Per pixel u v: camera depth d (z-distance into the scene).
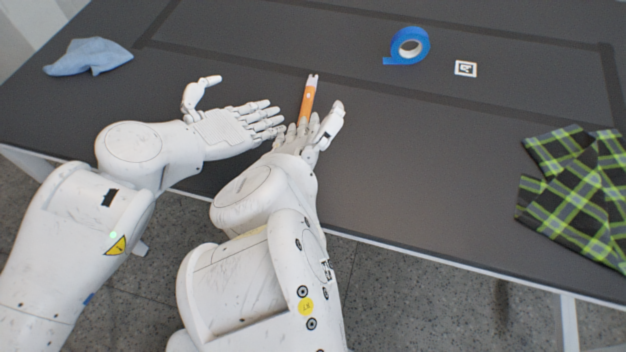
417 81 0.719
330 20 0.836
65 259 0.332
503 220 0.550
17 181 1.529
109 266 0.359
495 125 0.653
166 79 0.742
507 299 1.213
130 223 0.362
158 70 0.758
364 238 0.559
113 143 0.393
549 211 0.554
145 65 0.768
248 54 0.778
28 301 0.311
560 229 0.535
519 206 0.561
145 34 0.826
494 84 0.709
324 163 0.617
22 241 0.329
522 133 0.641
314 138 0.407
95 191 0.366
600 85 0.700
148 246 1.352
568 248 0.524
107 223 0.360
